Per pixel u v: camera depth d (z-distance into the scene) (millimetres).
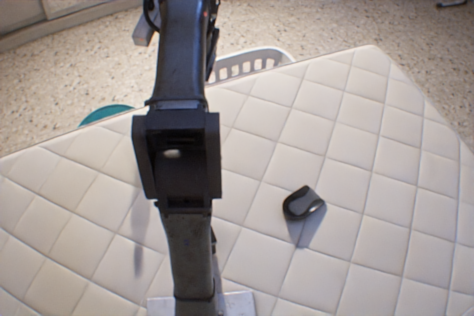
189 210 431
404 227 793
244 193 842
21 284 690
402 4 2401
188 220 438
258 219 805
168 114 377
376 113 992
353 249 764
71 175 858
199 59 410
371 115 987
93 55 1997
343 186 856
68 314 663
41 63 1969
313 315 682
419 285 711
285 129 951
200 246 459
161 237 775
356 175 874
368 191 848
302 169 882
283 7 2286
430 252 755
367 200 834
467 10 2454
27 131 1673
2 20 1930
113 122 958
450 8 2440
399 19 2279
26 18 2008
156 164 416
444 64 2028
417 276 723
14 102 1788
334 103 1008
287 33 2121
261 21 2186
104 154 897
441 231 784
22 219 782
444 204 826
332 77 1069
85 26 2169
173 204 440
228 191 845
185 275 477
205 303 499
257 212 815
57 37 2111
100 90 1833
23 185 836
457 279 713
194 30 422
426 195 841
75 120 1715
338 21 2217
